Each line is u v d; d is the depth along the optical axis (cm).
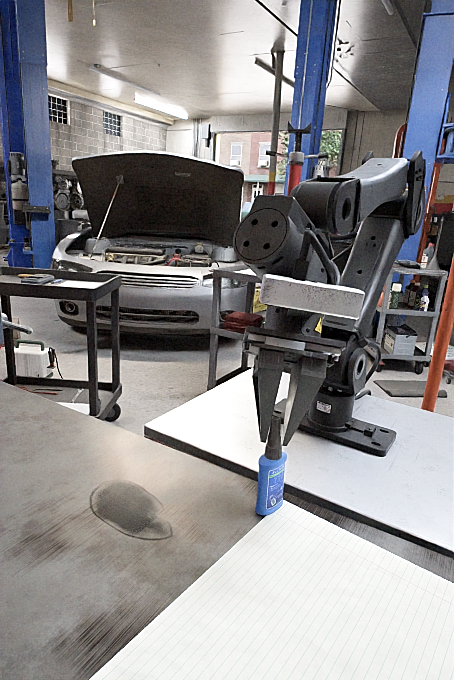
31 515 46.0
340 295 38.8
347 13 627.0
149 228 442.6
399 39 705.5
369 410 75.7
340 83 962.9
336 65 848.6
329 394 64.6
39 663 31.5
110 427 64.8
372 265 64.6
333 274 39.9
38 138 511.0
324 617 36.6
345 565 42.2
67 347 374.4
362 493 52.9
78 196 1114.6
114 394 239.0
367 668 32.7
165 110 1342.2
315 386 44.1
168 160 359.0
